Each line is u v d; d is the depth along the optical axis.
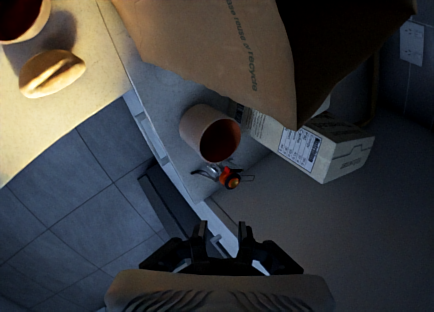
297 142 0.332
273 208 0.481
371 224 0.377
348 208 0.423
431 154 0.423
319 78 0.137
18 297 1.202
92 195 1.322
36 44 0.226
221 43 0.141
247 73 0.138
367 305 0.269
